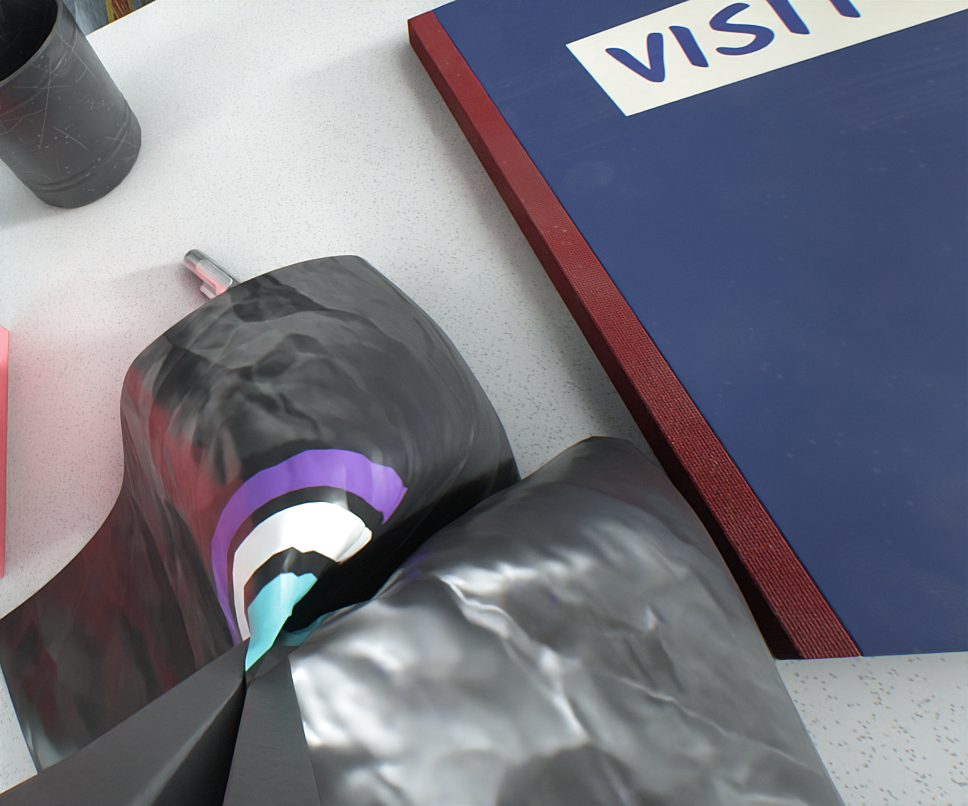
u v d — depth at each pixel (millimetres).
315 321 182
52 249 351
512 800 94
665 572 127
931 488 146
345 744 89
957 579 138
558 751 99
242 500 113
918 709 140
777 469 160
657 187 208
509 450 175
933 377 156
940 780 134
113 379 286
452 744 94
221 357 179
